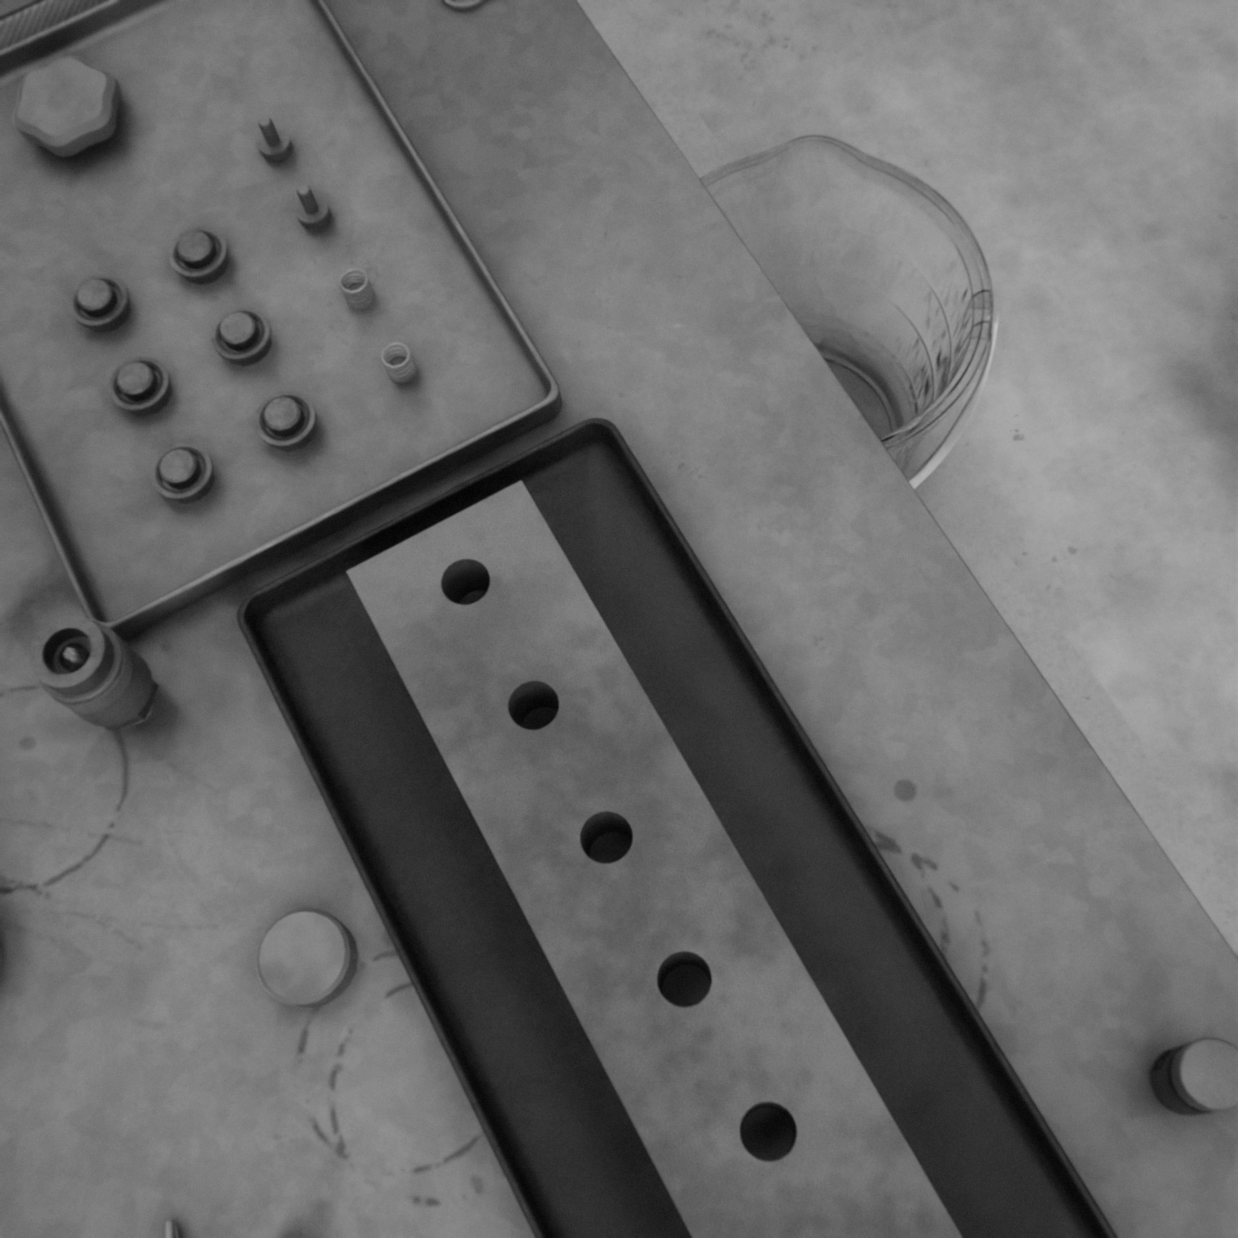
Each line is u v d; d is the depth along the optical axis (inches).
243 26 27.11
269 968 20.81
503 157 25.93
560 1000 20.83
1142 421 60.72
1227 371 61.28
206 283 25.24
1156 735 56.22
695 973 20.23
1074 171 65.03
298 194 24.80
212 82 26.71
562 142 25.97
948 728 21.97
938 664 22.31
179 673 22.97
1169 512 59.29
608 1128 20.21
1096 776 21.59
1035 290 63.10
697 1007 18.92
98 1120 20.74
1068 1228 19.45
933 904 21.10
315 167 25.95
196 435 24.25
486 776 20.13
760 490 23.46
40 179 26.20
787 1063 18.63
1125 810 21.40
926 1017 20.46
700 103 67.42
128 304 25.09
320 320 24.87
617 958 19.19
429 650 20.80
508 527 21.38
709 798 21.69
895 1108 20.08
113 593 23.37
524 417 23.49
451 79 26.58
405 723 22.36
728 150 66.46
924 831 21.46
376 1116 20.55
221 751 22.50
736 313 24.59
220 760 22.45
